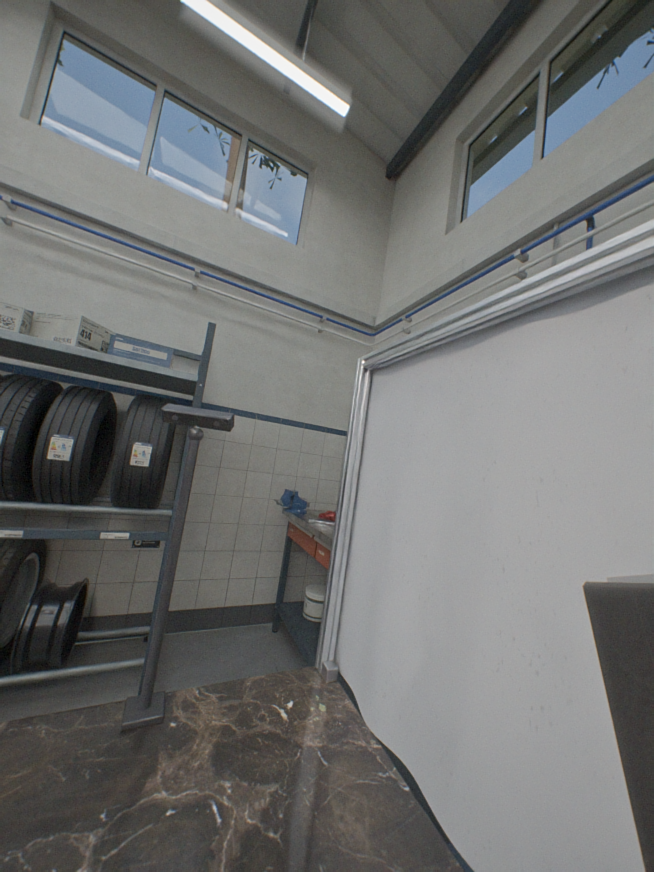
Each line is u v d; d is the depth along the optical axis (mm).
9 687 1513
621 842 269
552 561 361
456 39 2133
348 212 2837
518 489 405
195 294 2238
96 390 1614
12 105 1817
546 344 406
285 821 401
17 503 1413
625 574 298
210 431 2261
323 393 2679
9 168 1759
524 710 362
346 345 2794
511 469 416
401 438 641
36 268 1847
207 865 349
